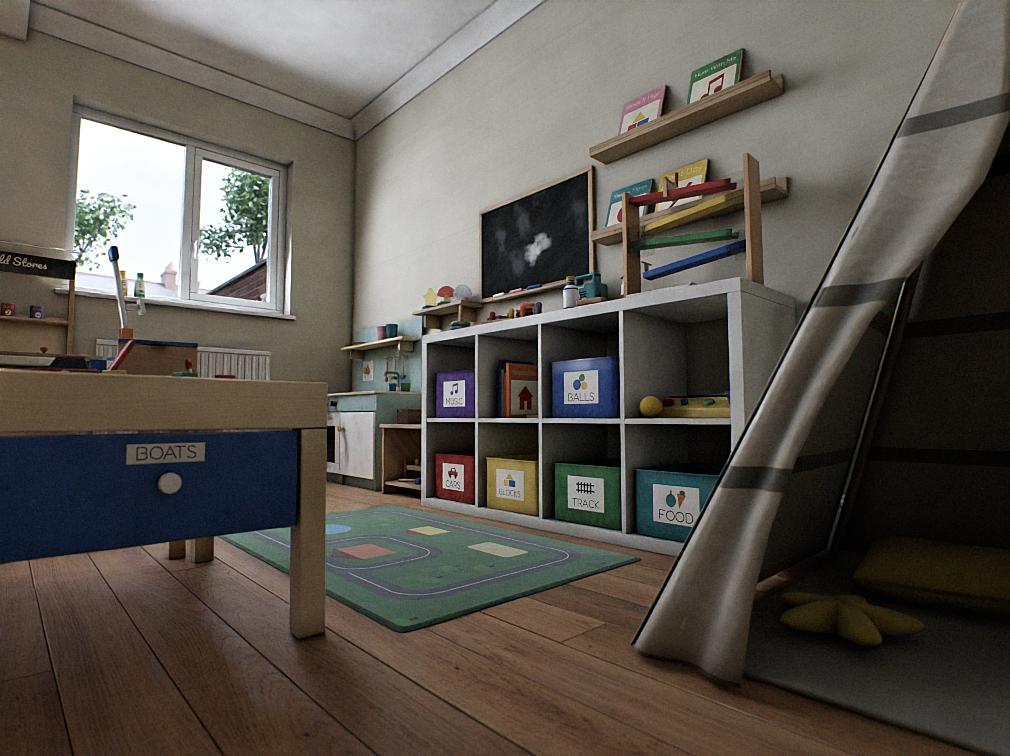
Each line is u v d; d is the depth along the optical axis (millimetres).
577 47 2476
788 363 924
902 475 1410
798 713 739
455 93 3137
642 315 1826
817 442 1168
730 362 1487
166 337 3136
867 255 918
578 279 2311
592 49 2412
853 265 922
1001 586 1004
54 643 966
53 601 1188
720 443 1926
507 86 2814
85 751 651
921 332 1282
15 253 2627
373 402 3033
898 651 900
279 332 3575
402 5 2795
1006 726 672
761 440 914
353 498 2732
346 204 3937
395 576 1378
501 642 989
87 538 793
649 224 1862
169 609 1149
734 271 1912
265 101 3554
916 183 913
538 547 1681
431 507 2455
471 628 1056
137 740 677
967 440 1279
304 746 671
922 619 1039
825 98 1712
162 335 3122
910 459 1383
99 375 813
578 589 1291
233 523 930
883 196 933
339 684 830
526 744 676
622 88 2287
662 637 891
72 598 1210
